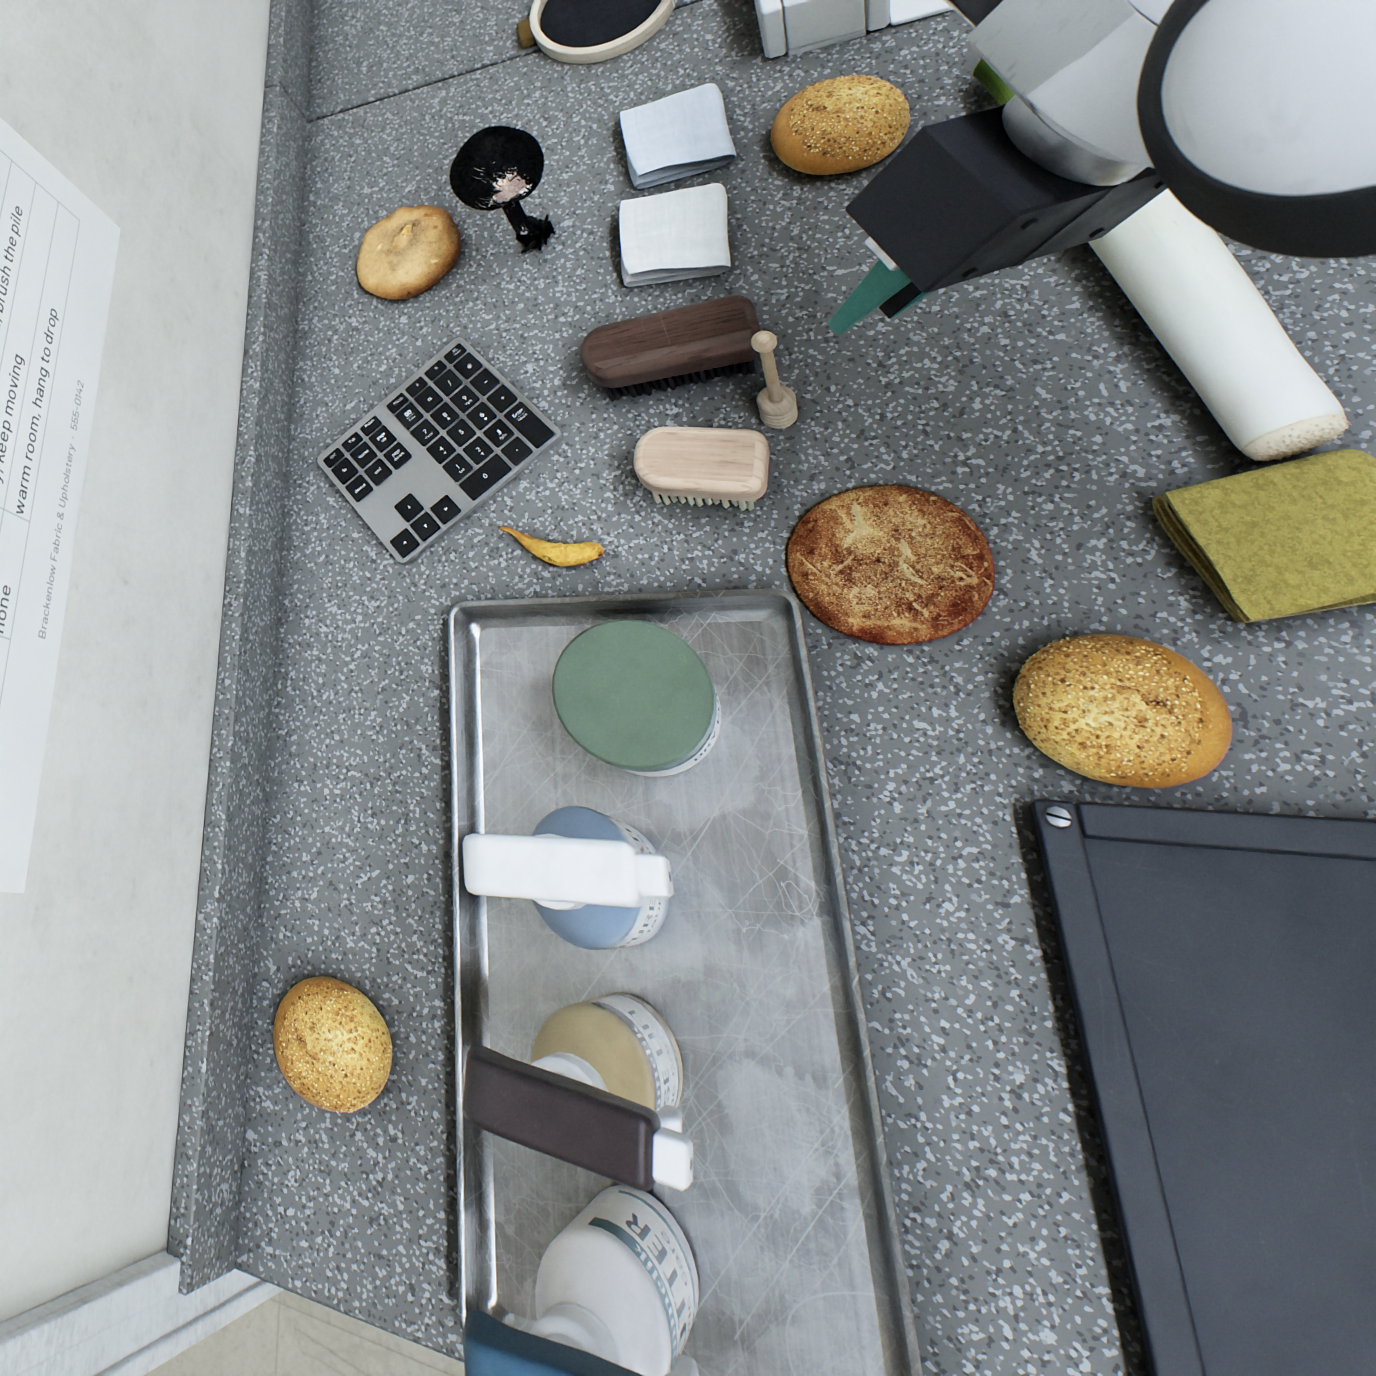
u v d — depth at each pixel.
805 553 0.566
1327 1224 0.373
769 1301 0.455
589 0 0.810
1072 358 0.535
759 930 0.513
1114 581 0.489
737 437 0.580
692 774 0.559
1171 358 0.510
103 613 0.609
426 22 0.911
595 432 0.673
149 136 0.735
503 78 0.835
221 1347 1.340
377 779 0.665
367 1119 0.587
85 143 0.664
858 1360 0.431
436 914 0.611
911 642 0.524
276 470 0.788
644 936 0.508
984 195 0.395
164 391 0.703
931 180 0.414
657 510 0.630
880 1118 0.444
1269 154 0.248
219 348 0.780
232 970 0.637
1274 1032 0.399
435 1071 0.577
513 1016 0.562
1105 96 0.357
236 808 0.668
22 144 0.602
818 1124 0.470
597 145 0.758
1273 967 0.406
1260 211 0.258
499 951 0.579
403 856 0.636
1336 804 0.418
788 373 0.617
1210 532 0.457
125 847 0.595
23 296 0.583
